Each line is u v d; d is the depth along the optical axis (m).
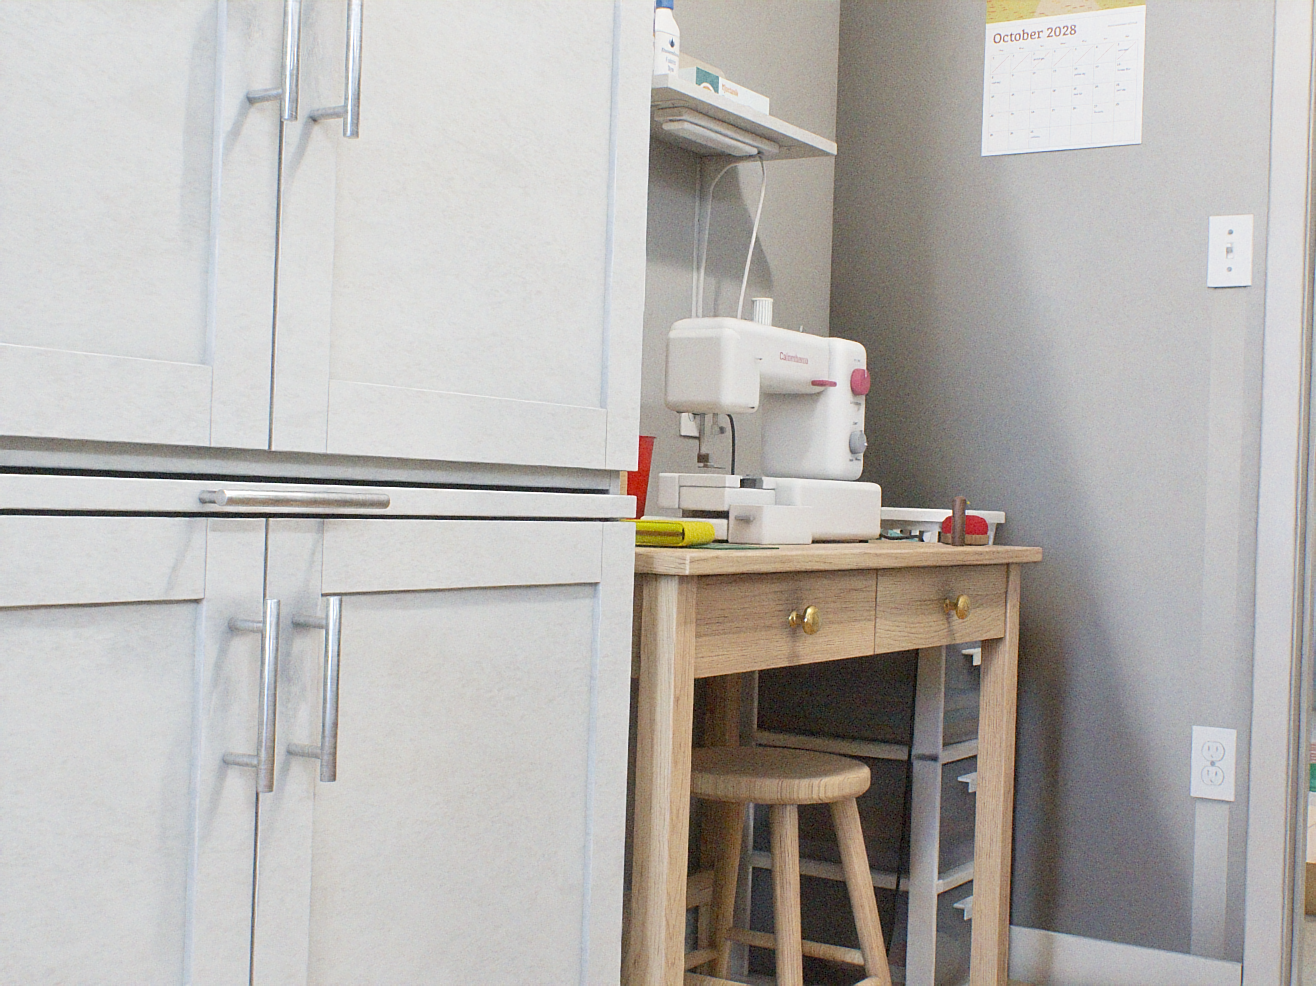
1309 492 2.783
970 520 2.532
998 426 3.018
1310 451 2.784
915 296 3.106
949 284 3.072
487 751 1.532
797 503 2.274
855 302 3.168
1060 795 2.945
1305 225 2.750
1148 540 2.876
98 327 1.164
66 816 1.153
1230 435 2.809
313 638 1.333
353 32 1.292
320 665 1.352
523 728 1.575
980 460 3.034
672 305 2.741
